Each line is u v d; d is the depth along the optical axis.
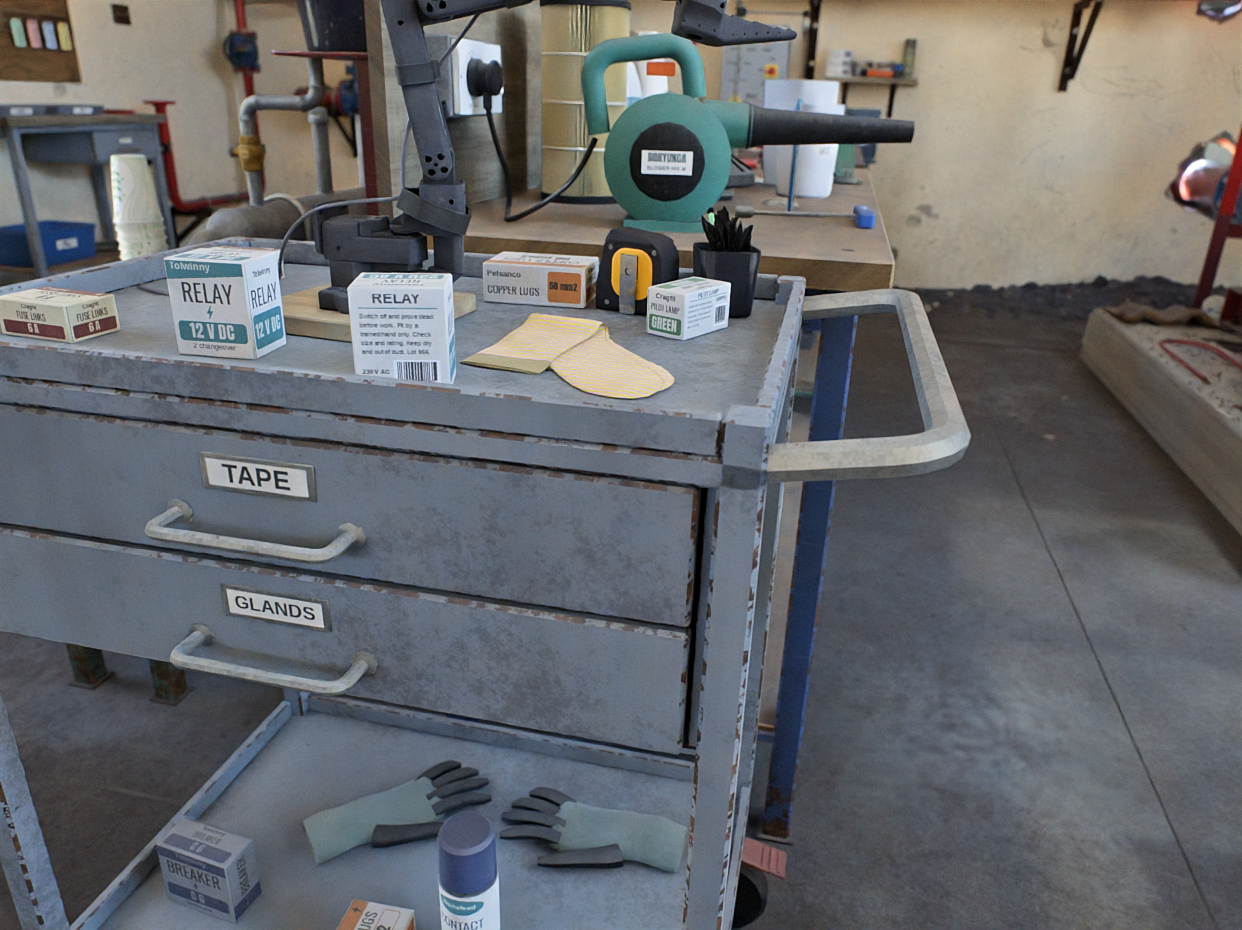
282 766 1.169
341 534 0.581
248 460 0.583
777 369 0.590
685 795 1.143
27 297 0.696
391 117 1.026
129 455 0.606
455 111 1.084
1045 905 1.227
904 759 1.494
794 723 1.240
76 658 1.584
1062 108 4.823
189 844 0.940
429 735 1.235
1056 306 4.930
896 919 1.199
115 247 4.676
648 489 0.526
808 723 1.574
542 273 0.845
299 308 0.747
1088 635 1.865
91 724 1.511
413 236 0.742
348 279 0.751
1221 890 1.259
